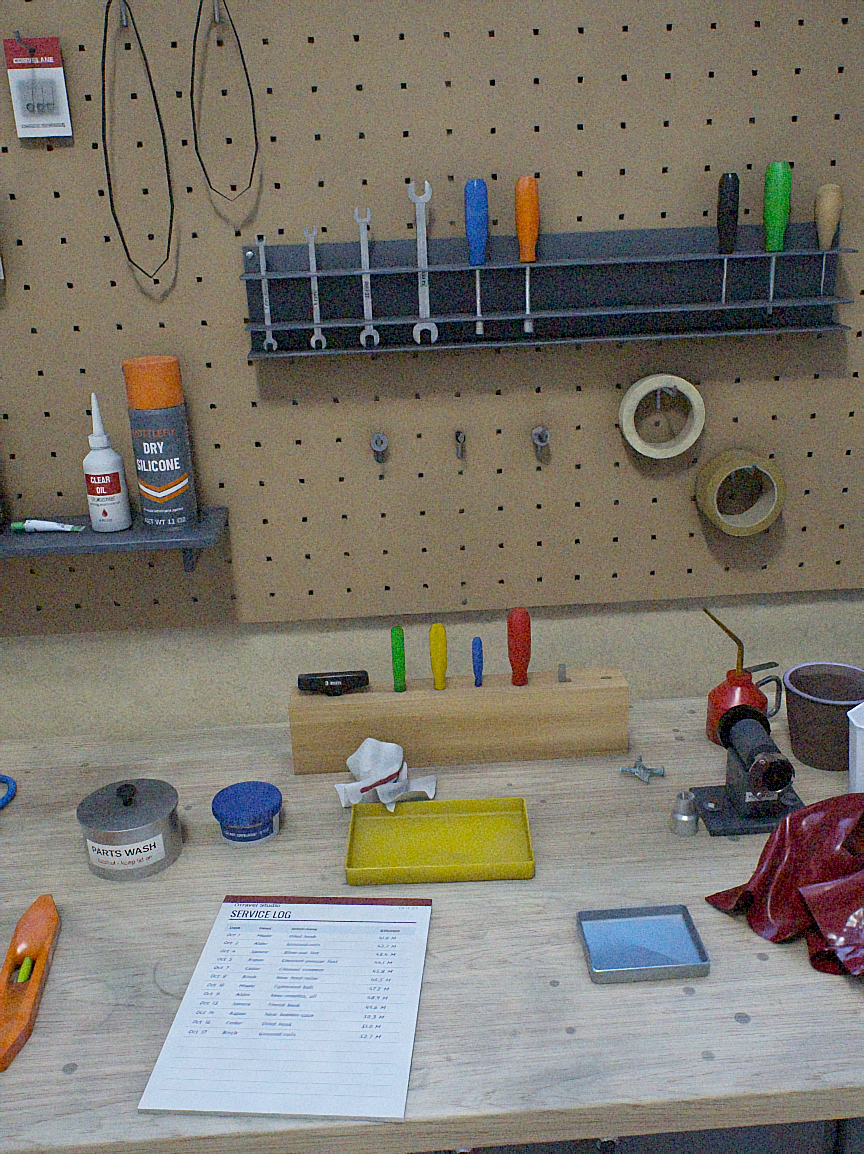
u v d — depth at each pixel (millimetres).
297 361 1358
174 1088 908
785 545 1480
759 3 1253
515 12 1241
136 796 1230
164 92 1247
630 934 1072
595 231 1327
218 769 1408
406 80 1258
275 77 1249
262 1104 889
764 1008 975
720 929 1077
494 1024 969
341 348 1318
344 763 1385
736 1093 889
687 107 1286
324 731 1368
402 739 1378
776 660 1562
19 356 1336
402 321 1289
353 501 1423
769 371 1398
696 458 1434
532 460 1419
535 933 1082
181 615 1462
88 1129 878
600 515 1450
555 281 1341
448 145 1284
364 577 1459
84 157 1265
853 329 1386
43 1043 968
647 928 1079
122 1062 944
